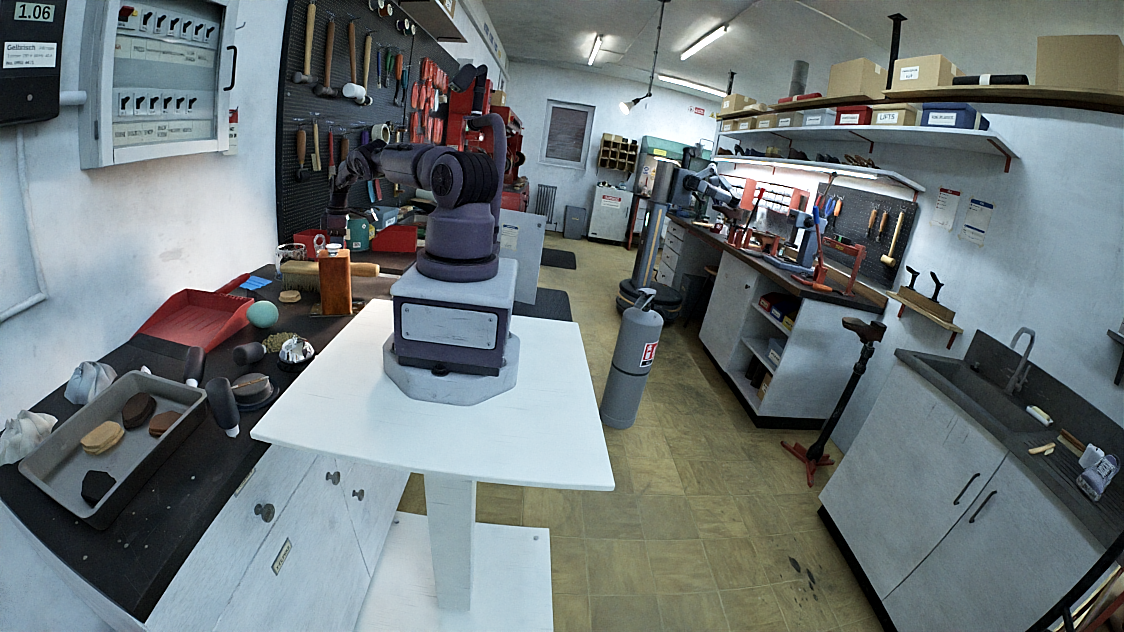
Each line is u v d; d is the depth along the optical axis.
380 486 1.033
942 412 0.888
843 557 1.215
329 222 0.908
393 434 0.486
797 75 2.859
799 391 1.962
